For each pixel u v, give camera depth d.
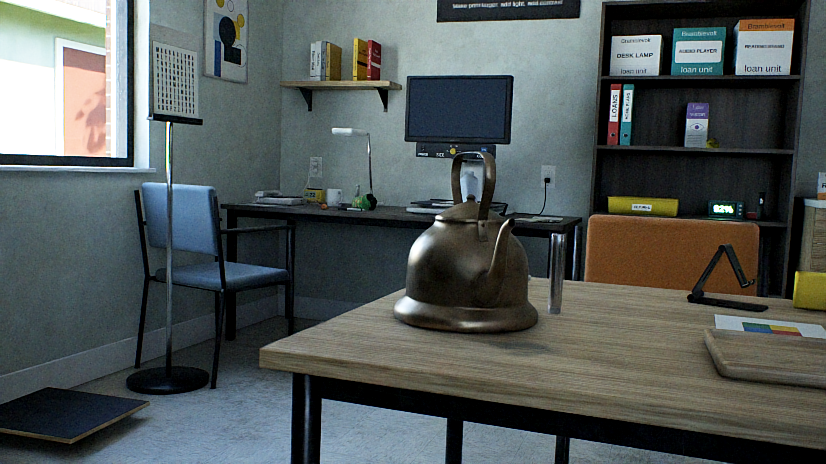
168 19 3.406
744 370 0.815
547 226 3.205
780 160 3.534
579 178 3.872
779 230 3.443
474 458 2.406
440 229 1.055
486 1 3.955
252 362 3.452
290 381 3.175
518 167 3.978
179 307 3.630
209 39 3.700
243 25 3.980
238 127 4.014
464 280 1.005
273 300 4.475
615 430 0.779
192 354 3.551
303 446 0.900
